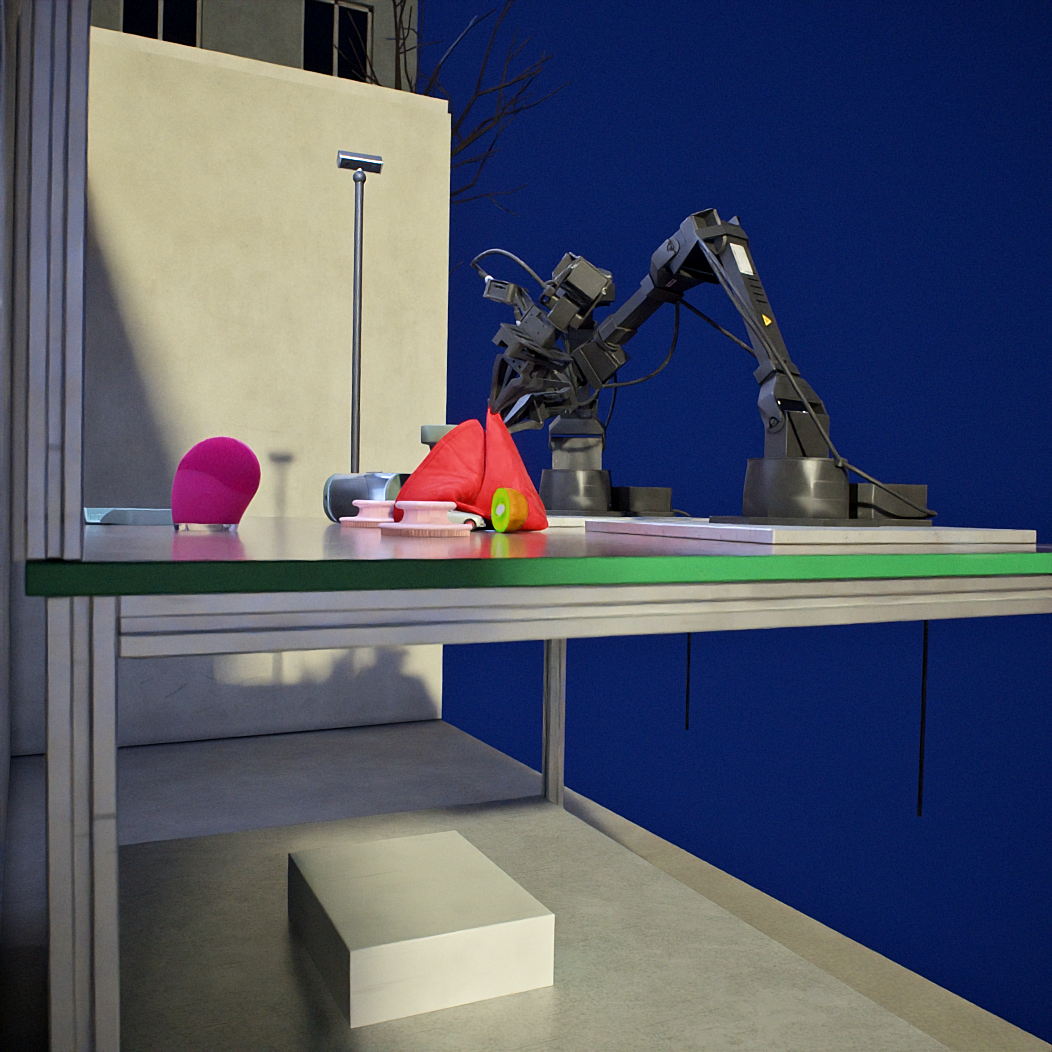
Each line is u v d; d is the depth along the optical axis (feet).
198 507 3.541
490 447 4.255
